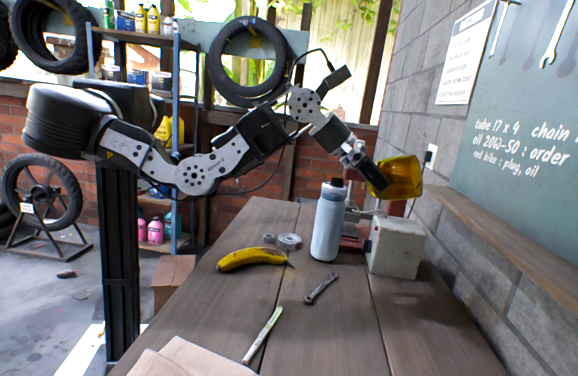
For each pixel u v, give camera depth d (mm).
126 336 736
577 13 469
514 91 587
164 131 1847
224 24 1900
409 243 703
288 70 1823
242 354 460
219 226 2377
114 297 692
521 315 510
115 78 1774
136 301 742
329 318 563
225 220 2357
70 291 1723
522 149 539
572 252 411
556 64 492
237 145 450
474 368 491
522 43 587
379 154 1897
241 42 1917
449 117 921
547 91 501
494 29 698
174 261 1666
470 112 750
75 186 1927
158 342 462
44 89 413
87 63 1979
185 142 2226
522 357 495
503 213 564
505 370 496
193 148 2122
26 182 2467
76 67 1911
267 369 440
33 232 2295
